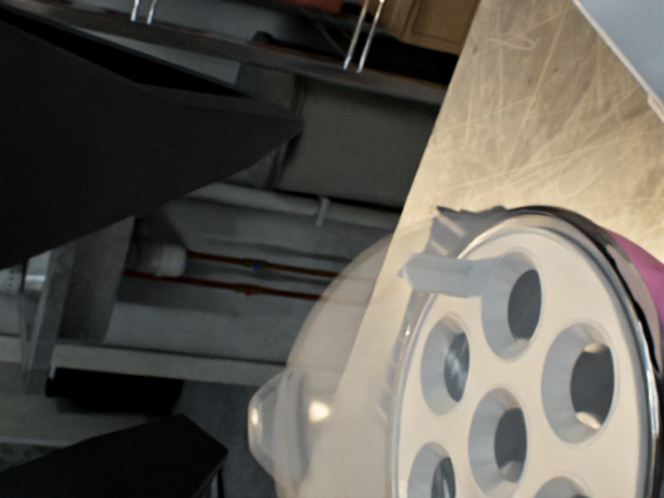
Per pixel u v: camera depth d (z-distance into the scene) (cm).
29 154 7.2
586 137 40.8
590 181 40.2
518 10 46.8
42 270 202.6
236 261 217.0
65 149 7.6
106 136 8.2
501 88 47.2
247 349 237.2
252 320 233.9
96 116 7.9
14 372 411.8
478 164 48.1
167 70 11.9
